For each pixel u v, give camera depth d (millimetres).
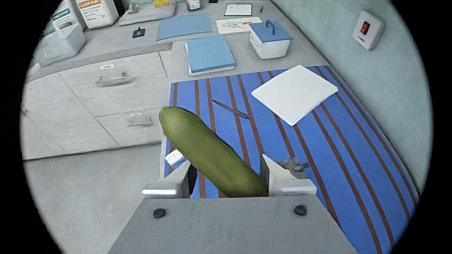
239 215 90
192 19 974
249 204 98
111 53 815
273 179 134
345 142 453
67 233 1110
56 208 1222
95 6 916
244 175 153
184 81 633
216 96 579
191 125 143
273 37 641
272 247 70
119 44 853
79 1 870
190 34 858
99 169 1434
